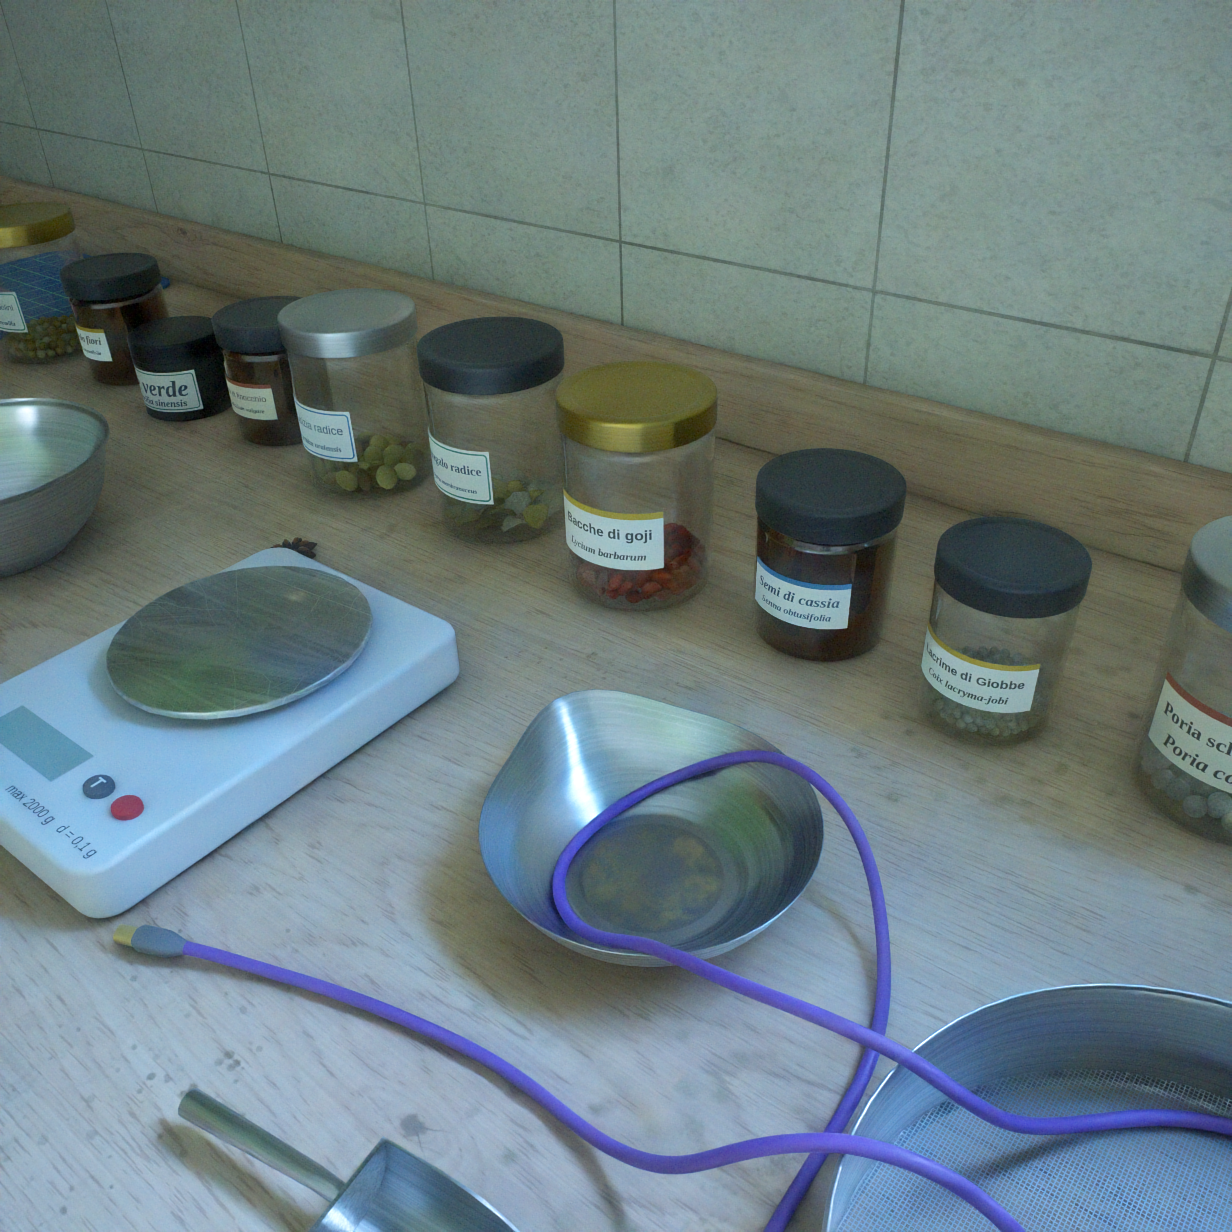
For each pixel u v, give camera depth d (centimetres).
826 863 47.1
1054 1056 37.5
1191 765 46.4
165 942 43.3
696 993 41.9
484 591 65.2
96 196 121.4
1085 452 64.9
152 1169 36.8
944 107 62.9
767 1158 36.5
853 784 51.0
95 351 90.8
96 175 119.5
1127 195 59.2
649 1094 38.5
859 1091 37.8
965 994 41.5
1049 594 47.7
